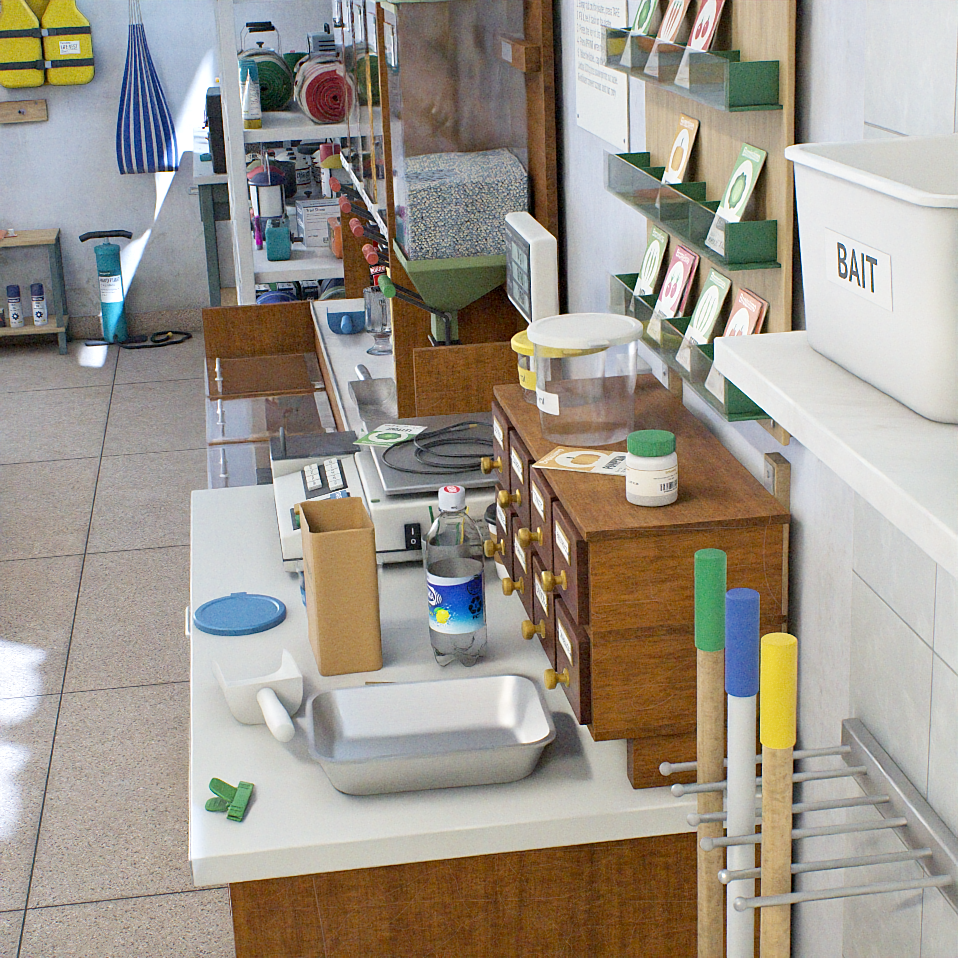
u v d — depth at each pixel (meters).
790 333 1.125
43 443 6.447
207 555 2.628
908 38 1.399
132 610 4.874
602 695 1.829
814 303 1.058
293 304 4.459
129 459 6.216
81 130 7.748
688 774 1.893
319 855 1.815
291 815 1.868
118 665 4.522
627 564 1.790
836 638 1.736
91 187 7.825
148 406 6.869
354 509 2.273
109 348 7.808
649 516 1.799
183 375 7.303
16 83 7.526
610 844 1.865
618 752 1.975
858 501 1.601
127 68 7.594
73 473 6.087
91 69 7.556
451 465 2.585
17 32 7.465
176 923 3.361
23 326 7.741
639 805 1.858
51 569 5.204
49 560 5.277
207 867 1.801
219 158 6.368
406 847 1.827
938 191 1.085
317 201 5.004
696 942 1.915
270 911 1.830
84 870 3.561
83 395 7.065
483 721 2.044
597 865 1.870
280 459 2.854
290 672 2.141
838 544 1.707
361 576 2.170
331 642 2.187
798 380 1.018
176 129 7.804
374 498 2.536
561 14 2.811
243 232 4.568
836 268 1.014
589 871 1.871
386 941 1.860
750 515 1.790
